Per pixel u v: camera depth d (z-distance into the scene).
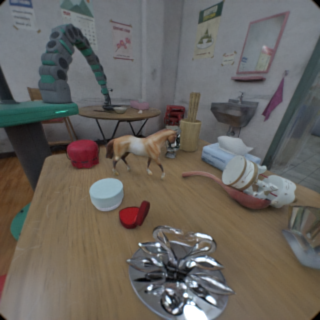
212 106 1.831
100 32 1.919
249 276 0.223
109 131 2.546
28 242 0.250
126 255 0.239
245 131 1.887
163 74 2.626
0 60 1.585
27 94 1.803
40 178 0.410
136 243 0.259
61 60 0.874
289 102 1.459
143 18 2.053
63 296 0.191
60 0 1.627
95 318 0.175
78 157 0.443
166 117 2.601
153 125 2.804
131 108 1.668
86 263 0.226
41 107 0.789
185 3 2.273
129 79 2.356
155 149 0.389
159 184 0.418
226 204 0.360
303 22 1.273
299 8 1.271
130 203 0.345
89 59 1.221
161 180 0.436
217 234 0.283
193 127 0.586
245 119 1.724
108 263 0.227
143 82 2.431
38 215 0.300
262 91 1.635
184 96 2.710
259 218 0.325
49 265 0.221
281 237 0.286
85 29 1.830
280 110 1.532
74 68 1.932
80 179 0.417
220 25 1.884
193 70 2.403
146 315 0.179
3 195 1.338
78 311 0.179
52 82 0.860
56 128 2.109
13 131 0.781
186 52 2.450
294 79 1.396
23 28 1.574
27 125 0.799
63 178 0.416
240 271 0.228
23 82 1.743
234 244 0.267
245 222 0.313
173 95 2.926
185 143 0.624
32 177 0.923
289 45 1.380
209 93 2.234
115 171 0.441
